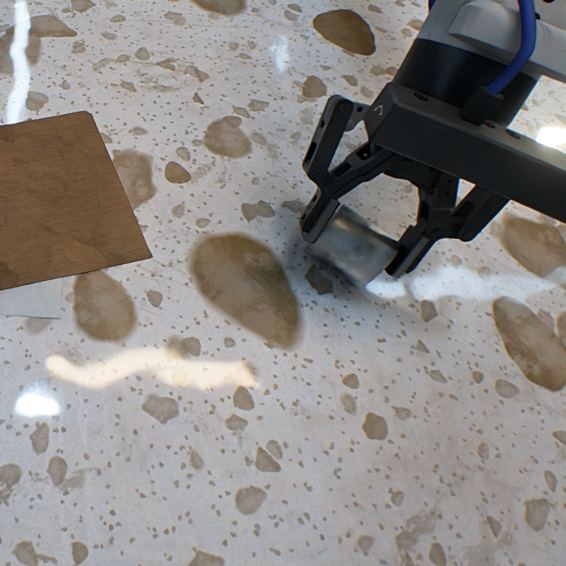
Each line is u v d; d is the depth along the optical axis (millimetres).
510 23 186
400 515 257
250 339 322
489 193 266
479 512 252
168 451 288
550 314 313
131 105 442
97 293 346
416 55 256
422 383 297
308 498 267
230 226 369
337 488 269
